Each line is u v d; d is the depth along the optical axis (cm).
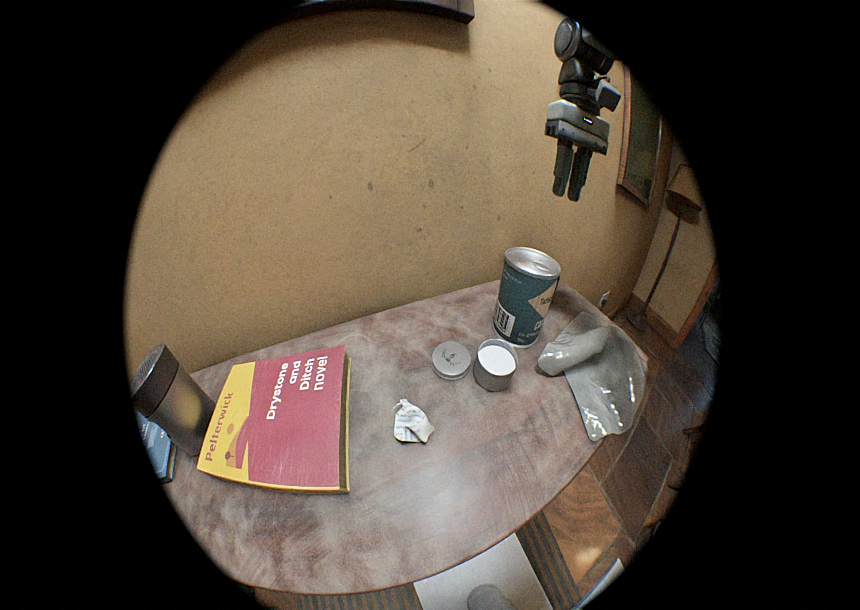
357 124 19.1
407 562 9.5
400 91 18.0
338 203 24.6
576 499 52.5
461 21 11.1
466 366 24.0
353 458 16.8
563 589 23.1
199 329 22.3
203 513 6.8
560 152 18.5
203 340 23.7
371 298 35.6
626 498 39.9
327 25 8.1
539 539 44.8
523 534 48.6
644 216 67.1
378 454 17.2
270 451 13.8
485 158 27.7
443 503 13.5
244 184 16.6
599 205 44.4
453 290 41.8
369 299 35.6
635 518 29.4
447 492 14.2
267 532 9.1
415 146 23.6
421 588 36.5
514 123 24.6
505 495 13.2
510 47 14.8
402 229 30.6
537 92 21.0
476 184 30.1
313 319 33.1
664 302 102.4
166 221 10.6
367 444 18.0
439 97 19.8
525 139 27.0
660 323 109.3
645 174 43.2
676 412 53.6
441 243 34.6
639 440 58.0
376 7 7.8
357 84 15.6
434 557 9.8
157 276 12.6
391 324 32.2
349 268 30.9
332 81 14.1
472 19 10.3
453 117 22.2
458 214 32.5
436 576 40.3
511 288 23.1
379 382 24.0
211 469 10.0
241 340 28.3
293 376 21.2
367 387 23.4
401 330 31.0
